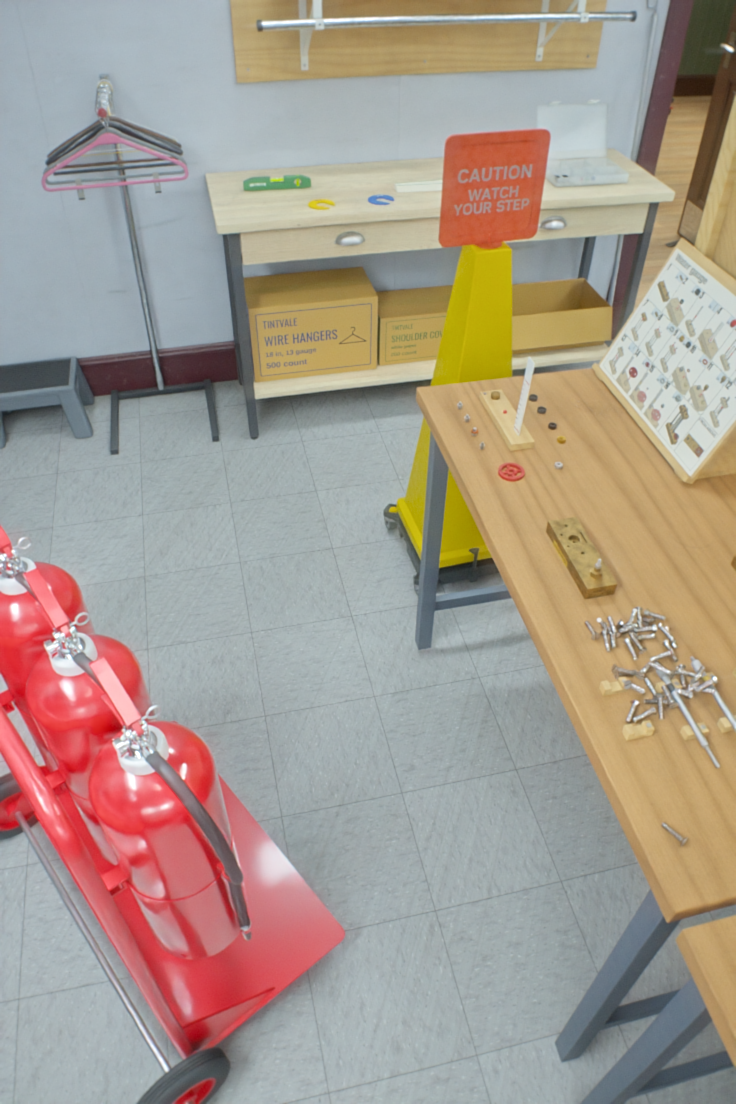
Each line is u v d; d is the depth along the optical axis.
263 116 2.741
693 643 1.273
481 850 1.907
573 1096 1.533
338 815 1.971
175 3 2.455
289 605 2.475
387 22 2.336
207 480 2.914
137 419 3.191
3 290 2.944
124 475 2.932
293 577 2.562
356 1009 1.650
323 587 2.531
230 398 3.303
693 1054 1.585
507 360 2.086
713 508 1.514
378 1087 1.545
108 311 3.092
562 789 2.026
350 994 1.671
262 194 2.670
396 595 2.509
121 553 2.635
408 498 2.560
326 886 1.841
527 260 3.341
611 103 2.966
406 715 2.186
